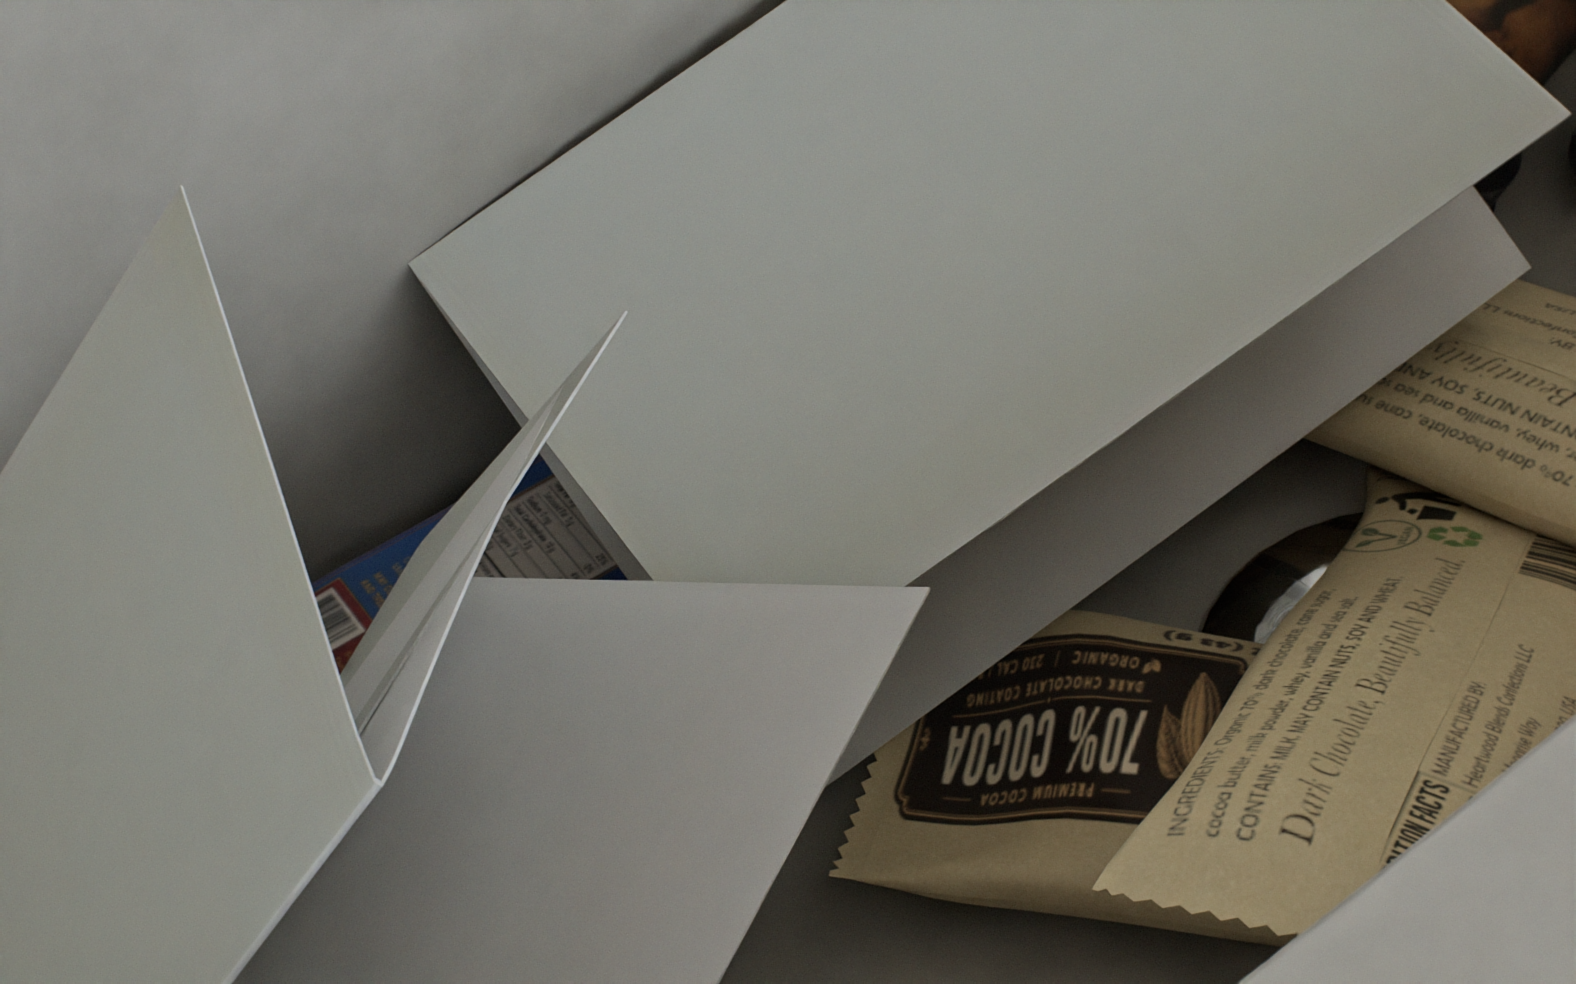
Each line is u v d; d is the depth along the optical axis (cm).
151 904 38.6
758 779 44.6
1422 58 51.0
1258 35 51.9
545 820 46.4
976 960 51.9
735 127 53.5
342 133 51.4
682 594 48.3
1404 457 54.7
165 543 40.7
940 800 52.4
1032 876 50.6
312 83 50.4
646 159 53.6
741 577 48.8
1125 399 48.9
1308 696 47.9
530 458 42.2
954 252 51.1
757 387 50.7
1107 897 50.4
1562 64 64.5
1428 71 50.8
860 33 53.9
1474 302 54.9
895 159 52.4
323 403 54.4
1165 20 52.5
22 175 47.7
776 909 52.8
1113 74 52.2
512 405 53.6
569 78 53.9
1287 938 50.0
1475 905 26.1
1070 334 49.8
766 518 49.3
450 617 39.1
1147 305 49.7
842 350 50.6
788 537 49.0
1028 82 52.5
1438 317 54.8
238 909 37.1
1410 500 55.0
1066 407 49.1
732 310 51.6
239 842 37.4
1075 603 53.8
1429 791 45.6
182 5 47.9
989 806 52.1
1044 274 50.5
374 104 51.5
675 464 50.3
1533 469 53.5
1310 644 49.6
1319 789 45.2
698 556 49.2
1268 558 56.6
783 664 46.0
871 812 52.3
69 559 42.6
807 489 49.4
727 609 47.5
